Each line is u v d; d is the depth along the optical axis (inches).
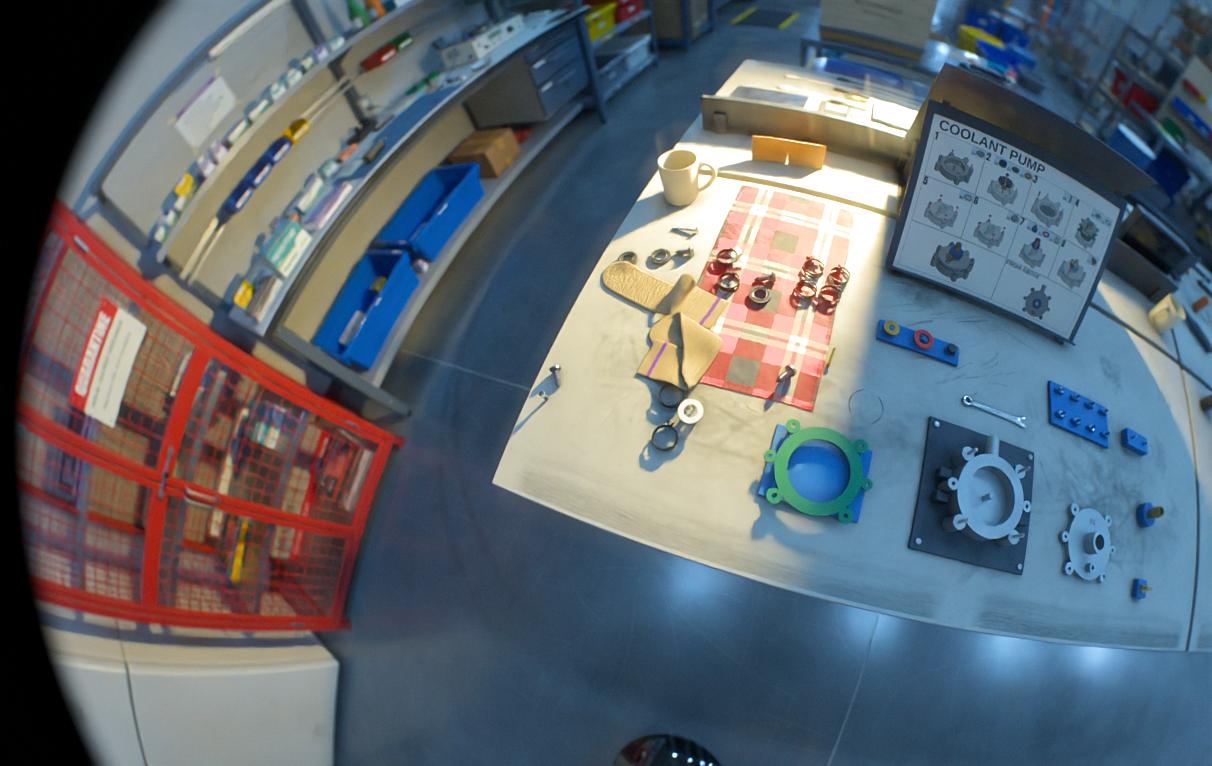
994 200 21.09
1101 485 21.36
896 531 21.23
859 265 27.01
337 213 32.64
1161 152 69.68
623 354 25.02
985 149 19.25
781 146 29.23
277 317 28.68
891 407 23.53
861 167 30.96
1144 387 23.77
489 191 69.15
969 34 83.52
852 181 30.22
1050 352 24.74
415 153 60.17
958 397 23.66
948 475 21.08
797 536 21.34
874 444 22.83
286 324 45.33
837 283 26.13
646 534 21.54
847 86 37.05
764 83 36.88
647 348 25.10
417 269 63.00
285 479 35.97
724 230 28.17
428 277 61.92
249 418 33.22
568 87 68.24
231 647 24.23
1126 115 64.11
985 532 19.44
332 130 37.23
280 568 49.80
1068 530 20.34
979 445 22.38
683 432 23.31
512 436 23.49
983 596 19.75
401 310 59.31
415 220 64.98
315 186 34.02
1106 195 17.18
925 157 21.08
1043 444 22.50
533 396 24.30
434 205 68.15
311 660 39.49
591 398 24.13
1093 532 19.45
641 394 24.12
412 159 60.26
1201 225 77.49
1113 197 16.98
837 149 31.11
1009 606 19.41
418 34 39.26
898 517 21.47
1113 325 25.77
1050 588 19.50
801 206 28.99
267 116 18.92
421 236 56.21
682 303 25.85
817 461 22.40
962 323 25.44
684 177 26.38
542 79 59.67
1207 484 20.48
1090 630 18.24
